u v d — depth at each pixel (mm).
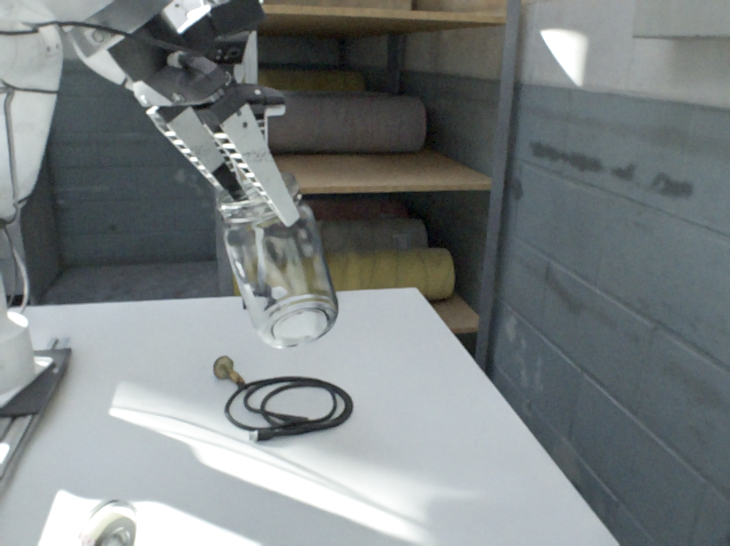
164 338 1041
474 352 2003
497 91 1738
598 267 1313
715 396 1000
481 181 1676
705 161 997
